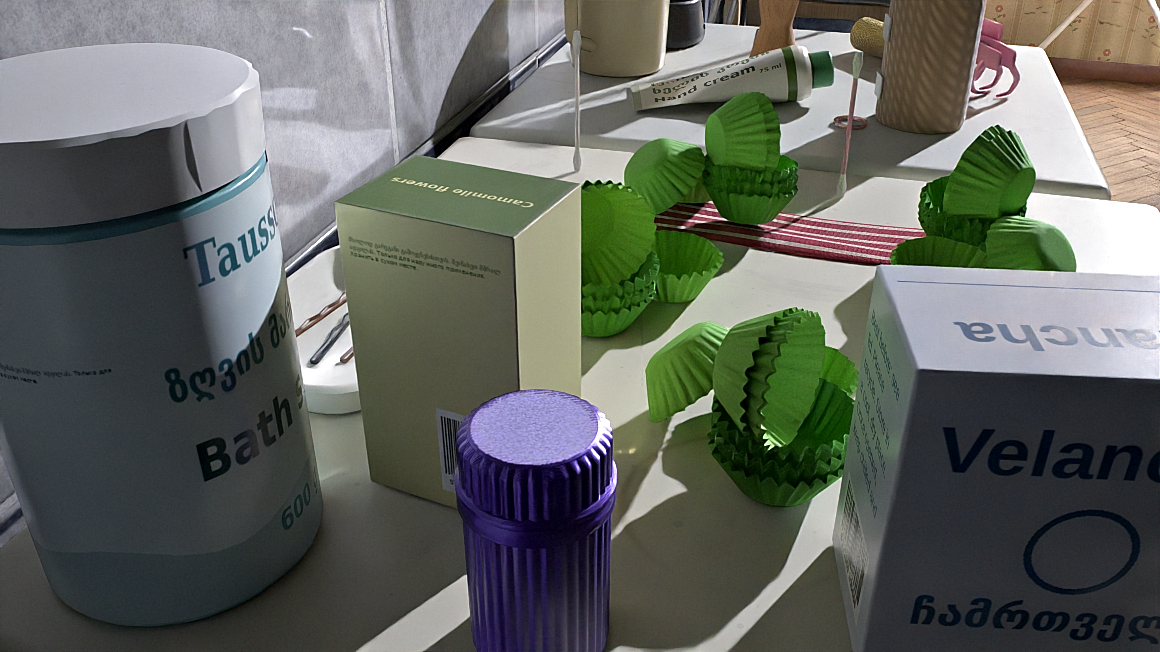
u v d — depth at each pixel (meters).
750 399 0.286
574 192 0.279
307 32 0.446
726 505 0.309
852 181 0.539
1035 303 0.232
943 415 0.212
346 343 0.385
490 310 0.265
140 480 0.239
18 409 0.230
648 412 0.352
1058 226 0.489
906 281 0.242
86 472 0.236
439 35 0.587
